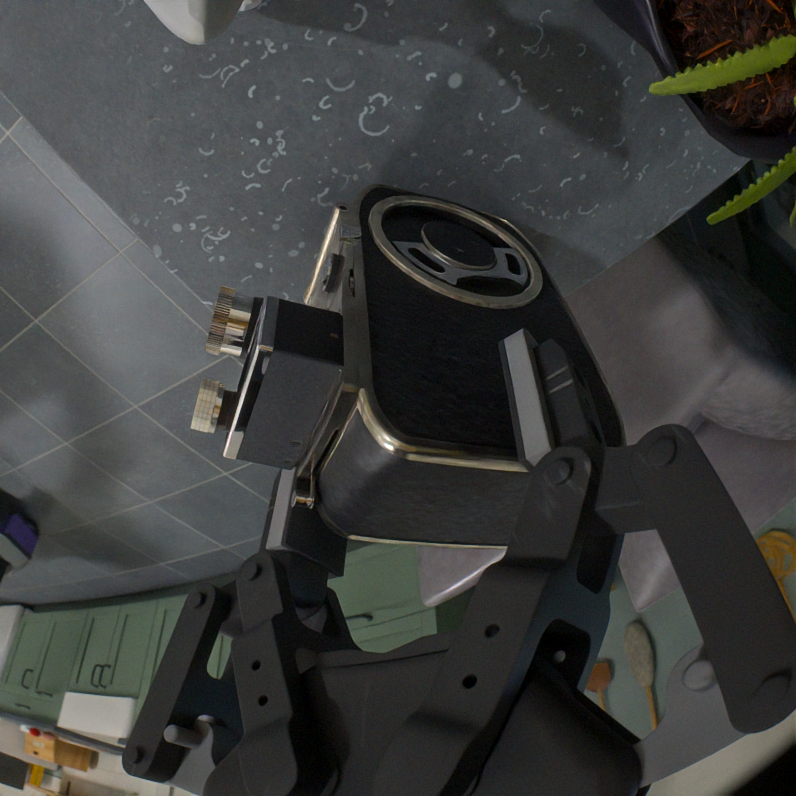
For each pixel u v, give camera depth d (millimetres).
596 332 752
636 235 221
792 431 611
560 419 96
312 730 64
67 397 1593
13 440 1735
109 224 1307
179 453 1673
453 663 60
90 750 1797
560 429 94
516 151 208
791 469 690
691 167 206
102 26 194
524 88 197
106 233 1319
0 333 1496
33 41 197
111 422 1628
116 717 1496
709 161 204
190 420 1594
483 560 719
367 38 193
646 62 189
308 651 88
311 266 234
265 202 222
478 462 104
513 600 63
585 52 189
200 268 237
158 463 1708
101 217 1300
